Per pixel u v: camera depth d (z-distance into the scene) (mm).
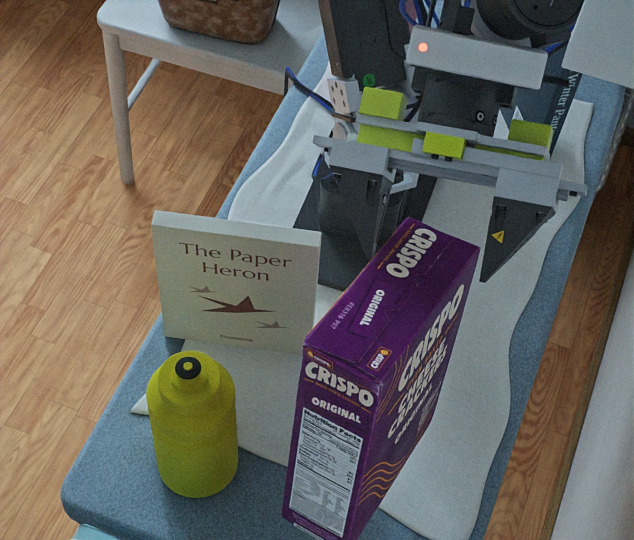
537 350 1144
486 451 1071
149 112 2508
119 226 2317
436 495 1043
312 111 1321
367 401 752
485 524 1033
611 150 2179
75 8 2695
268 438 1069
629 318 1879
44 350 2137
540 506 1995
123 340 2157
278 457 1058
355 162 826
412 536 1020
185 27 1990
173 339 1131
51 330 2163
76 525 1936
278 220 1224
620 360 1792
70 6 2698
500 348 1140
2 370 2107
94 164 2412
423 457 1065
